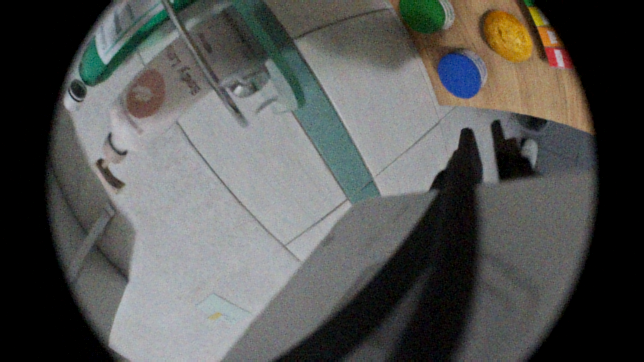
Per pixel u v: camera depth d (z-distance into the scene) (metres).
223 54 0.111
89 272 0.112
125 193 0.188
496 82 0.182
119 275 0.189
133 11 0.055
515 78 0.144
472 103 0.254
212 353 0.341
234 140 0.229
